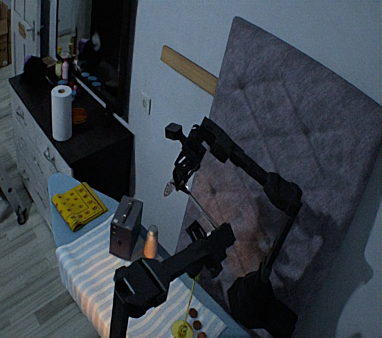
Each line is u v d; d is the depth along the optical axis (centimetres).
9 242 236.0
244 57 132.2
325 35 114.6
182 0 157.9
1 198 263.8
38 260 232.6
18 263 225.9
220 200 152.0
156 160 205.3
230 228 97.3
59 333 198.6
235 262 151.8
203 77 156.9
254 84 132.2
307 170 122.6
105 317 116.5
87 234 141.0
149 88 192.3
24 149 245.0
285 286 137.0
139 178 223.1
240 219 147.4
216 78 152.9
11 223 248.9
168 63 169.6
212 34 151.5
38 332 194.6
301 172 124.3
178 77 174.1
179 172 108.0
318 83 114.0
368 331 130.7
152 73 187.2
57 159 197.4
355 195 111.7
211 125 105.3
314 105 116.5
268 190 105.0
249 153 138.6
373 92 107.1
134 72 198.1
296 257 131.4
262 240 142.1
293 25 122.8
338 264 135.8
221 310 128.3
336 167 115.0
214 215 155.6
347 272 133.3
